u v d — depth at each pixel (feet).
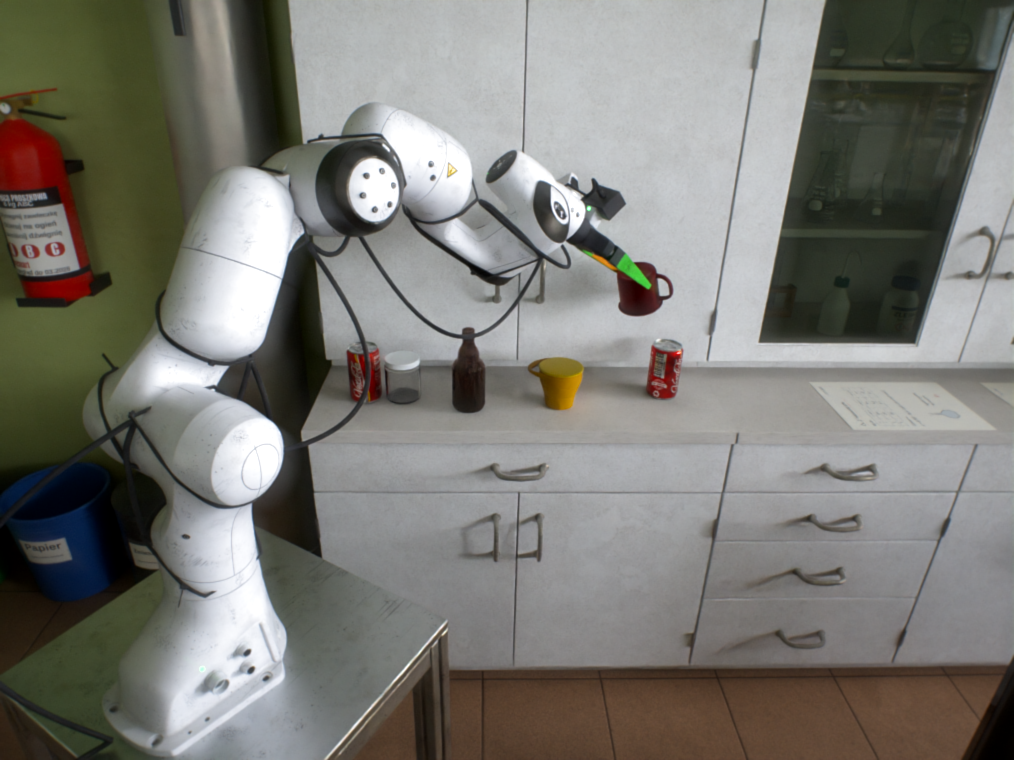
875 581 5.075
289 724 2.612
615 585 5.054
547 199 3.470
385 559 4.915
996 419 4.596
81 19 5.034
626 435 4.417
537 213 3.435
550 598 5.103
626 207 4.531
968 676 5.685
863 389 4.970
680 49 4.109
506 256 3.579
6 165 4.953
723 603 5.151
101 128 5.379
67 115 5.331
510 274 3.693
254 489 2.260
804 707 5.413
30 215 5.129
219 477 2.165
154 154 5.473
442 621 3.088
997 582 5.100
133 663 2.574
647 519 4.785
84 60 5.158
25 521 5.795
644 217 4.562
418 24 4.031
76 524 6.012
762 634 5.303
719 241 4.642
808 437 4.443
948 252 4.695
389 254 4.653
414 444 4.484
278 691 2.744
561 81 4.181
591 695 5.501
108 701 2.656
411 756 5.012
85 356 6.257
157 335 2.313
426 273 4.716
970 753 4.525
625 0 3.989
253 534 2.692
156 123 5.369
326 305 4.810
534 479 4.450
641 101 4.238
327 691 2.748
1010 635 5.354
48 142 5.092
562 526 4.802
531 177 3.560
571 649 5.345
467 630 5.238
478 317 4.866
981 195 4.522
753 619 5.229
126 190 5.597
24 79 5.210
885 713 5.366
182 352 2.359
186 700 2.542
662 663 5.430
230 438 2.177
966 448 4.558
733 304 4.847
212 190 2.334
